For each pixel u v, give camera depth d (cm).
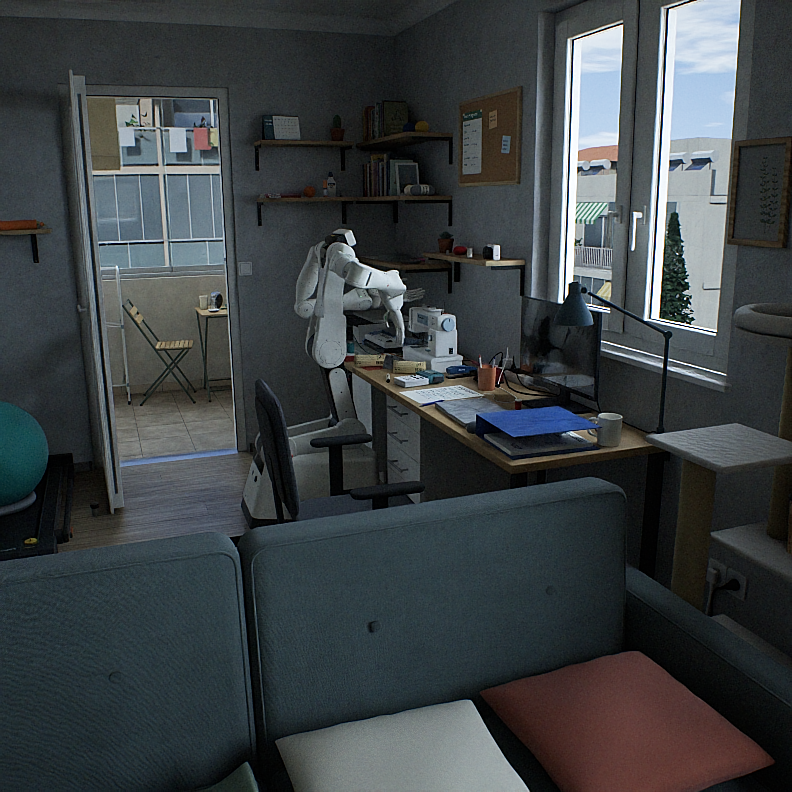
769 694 149.8
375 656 163.7
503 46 346.5
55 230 424.5
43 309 431.5
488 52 359.9
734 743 143.7
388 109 431.2
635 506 289.4
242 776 140.9
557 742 145.2
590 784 134.8
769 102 213.2
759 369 227.0
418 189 405.9
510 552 171.8
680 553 197.1
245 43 437.3
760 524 216.4
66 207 423.9
